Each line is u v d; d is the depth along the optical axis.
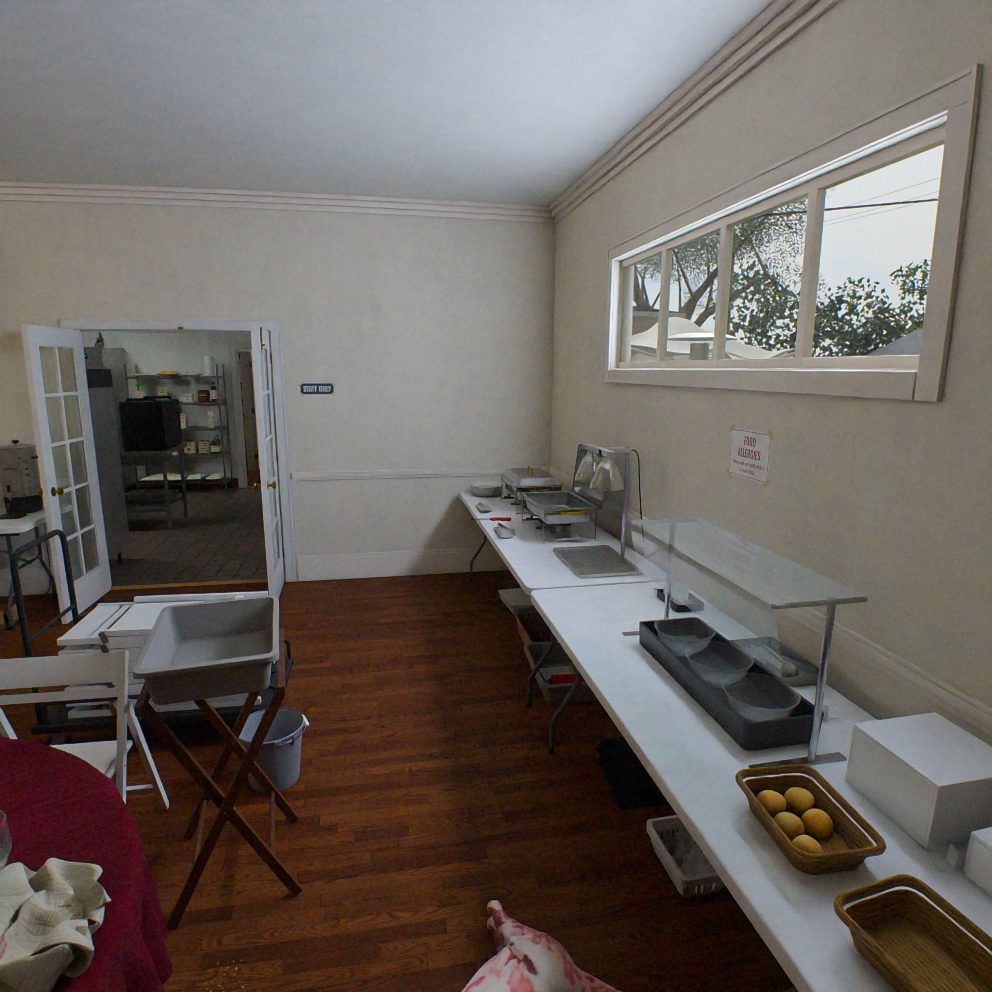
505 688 3.463
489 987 1.581
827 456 2.081
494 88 2.841
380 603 4.715
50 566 4.794
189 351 8.776
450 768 2.756
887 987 1.002
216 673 1.792
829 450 2.071
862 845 1.277
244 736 2.648
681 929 1.944
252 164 3.907
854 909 1.106
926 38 1.624
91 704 2.730
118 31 2.316
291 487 5.039
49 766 1.526
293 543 5.113
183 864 2.184
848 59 1.903
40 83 2.729
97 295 4.489
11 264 4.339
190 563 5.636
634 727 1.779
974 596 1.565
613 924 1.964
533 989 1.573
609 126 3.278
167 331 4.666
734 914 1.997
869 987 1.003
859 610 1.959
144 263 4.509
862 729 1.484
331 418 4.993
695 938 1.911
